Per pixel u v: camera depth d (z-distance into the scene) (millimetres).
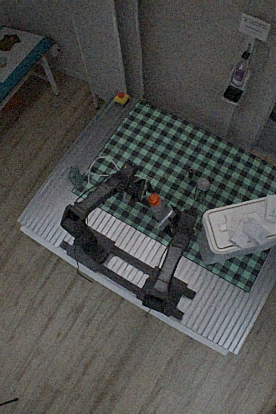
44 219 1771
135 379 2175
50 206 1794
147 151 1877
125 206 1772
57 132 2885
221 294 1592
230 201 1752
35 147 2846
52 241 1727
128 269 1659
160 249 1686
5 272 2479
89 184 1825
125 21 1787
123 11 1716
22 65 2361
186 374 2169
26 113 2983
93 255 1634
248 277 1612
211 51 1953
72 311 2360
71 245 1667
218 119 2560
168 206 1760
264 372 2134
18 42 2447
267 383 2104
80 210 1247
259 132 2414
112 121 1974
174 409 2087
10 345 2285
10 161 2813
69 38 2560
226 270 1630
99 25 1752
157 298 1184
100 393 2148
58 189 1826
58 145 2838
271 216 1249
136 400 2121
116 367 2210
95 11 1661
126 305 2359
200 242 1596
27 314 2363
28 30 2714
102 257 1629
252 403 2062
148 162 1853
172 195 1780
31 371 2215
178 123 1931
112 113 1992
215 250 1268
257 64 1842
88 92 3021
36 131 2904
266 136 2772
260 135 2778
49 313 2360
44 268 2478
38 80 3119
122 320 2324
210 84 2244
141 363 2213
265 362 2159
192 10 1724
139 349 2247
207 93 2351
